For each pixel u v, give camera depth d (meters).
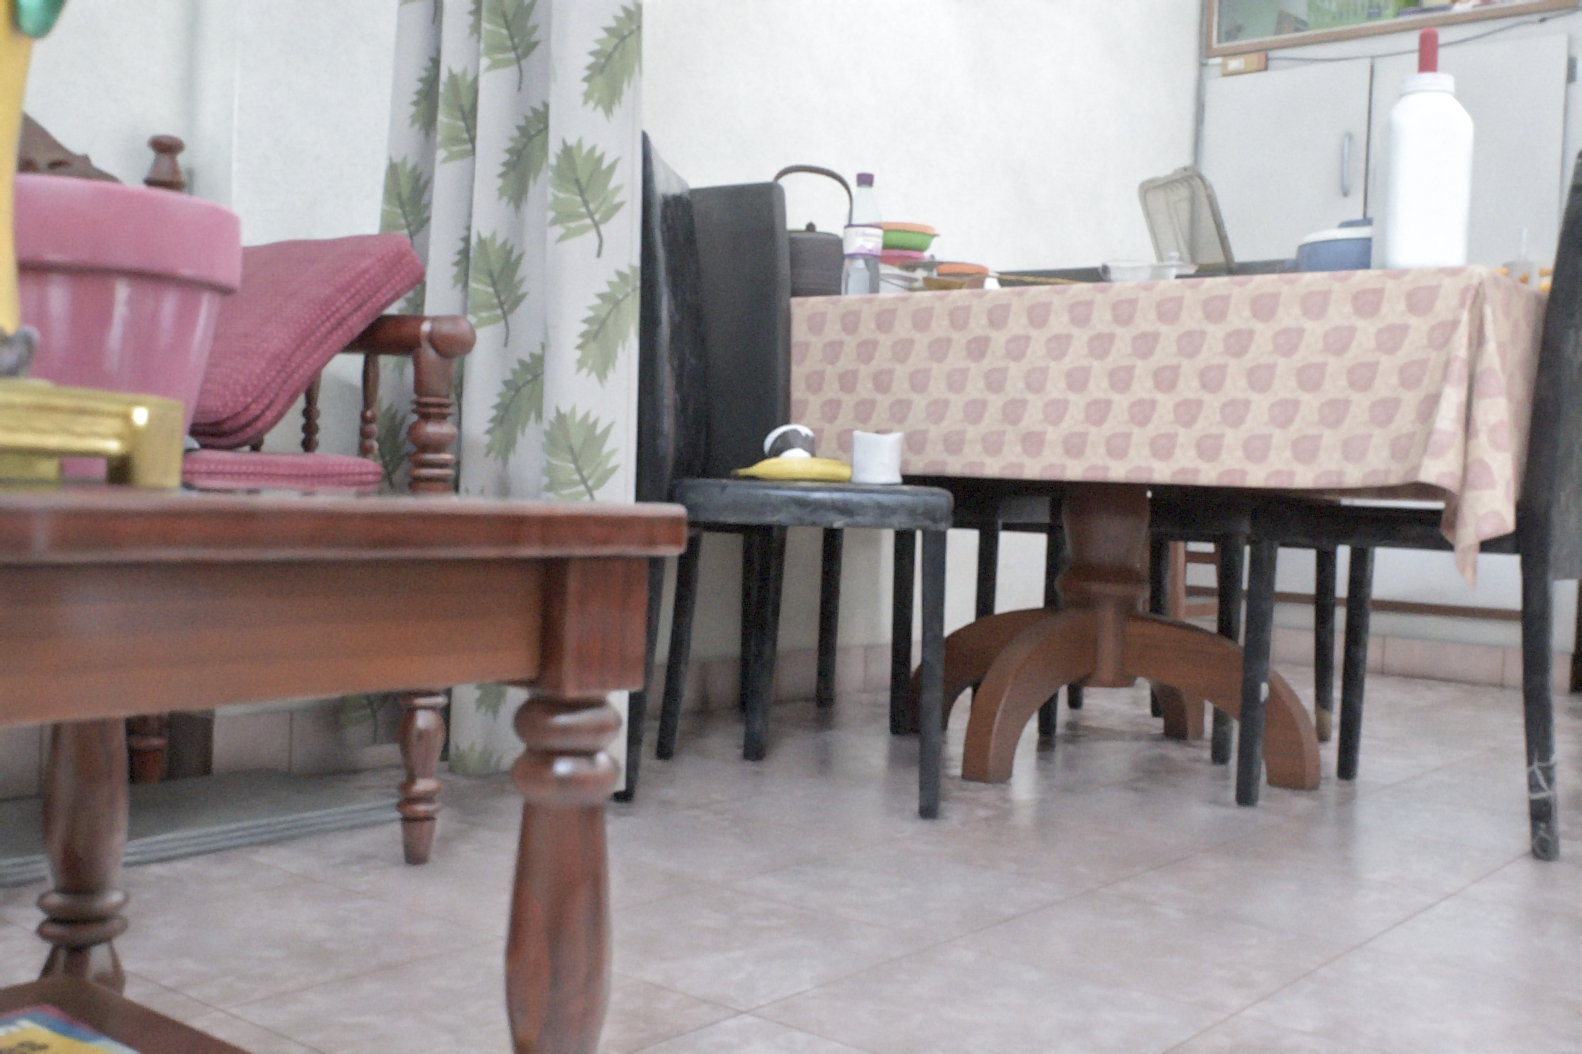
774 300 2.601
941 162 3.733
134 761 2.215
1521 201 4.171
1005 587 4.040
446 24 2.186
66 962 0.955
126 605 0.543
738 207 2.615
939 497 2.208
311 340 1.782
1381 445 2.042
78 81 2.157
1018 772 2.624
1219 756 2.784
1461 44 4.283
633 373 2.090
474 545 0.622
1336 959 1.623
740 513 2.229
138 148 2.226
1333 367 2.088
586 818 0.702
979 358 2.423
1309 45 4.538
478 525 0.623
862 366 2.558
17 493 0.488
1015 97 3.967
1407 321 2.029
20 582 0.515
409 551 0.599
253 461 1.683
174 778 2.284
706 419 2.612
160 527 0.522
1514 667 4.167
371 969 1.465
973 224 3.849
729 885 1.820
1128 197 4.440
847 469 2.401
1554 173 4.122
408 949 1.530
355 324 1.829
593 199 2.057
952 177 3.771
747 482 2.238
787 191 3.309
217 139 2.242
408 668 0.634
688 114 3.071
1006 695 2.531
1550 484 2.118
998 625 2.909
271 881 1.757
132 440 0.565
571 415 2.055
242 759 2.261
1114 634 2.747
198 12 2.274
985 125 3.869
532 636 0.684
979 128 3.849
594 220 2.058
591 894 0.701
